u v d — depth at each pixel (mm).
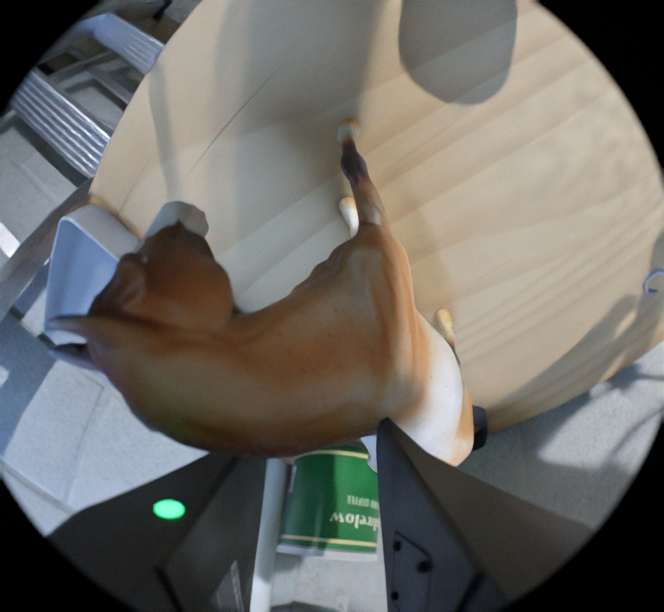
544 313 219
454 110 138
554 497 253
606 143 120
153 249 61
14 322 309
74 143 341
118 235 200
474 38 108
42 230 256
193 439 54
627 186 132
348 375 78
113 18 411
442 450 116
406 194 176
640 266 167
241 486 65
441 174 164
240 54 131
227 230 209
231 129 161
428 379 104
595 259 176
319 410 70
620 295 191
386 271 91
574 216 160
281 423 63
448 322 225
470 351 258
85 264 244
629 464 191
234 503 59
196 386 53
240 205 195
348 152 125
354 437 86
